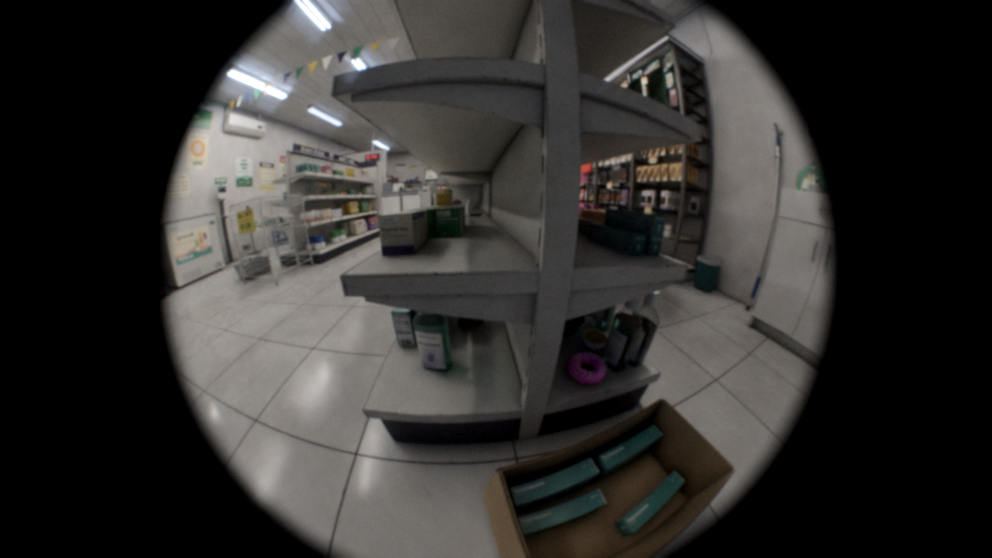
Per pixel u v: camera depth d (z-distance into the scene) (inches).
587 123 9.25
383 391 15.65
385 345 30.09
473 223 33.15
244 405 11.57
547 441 16.36
